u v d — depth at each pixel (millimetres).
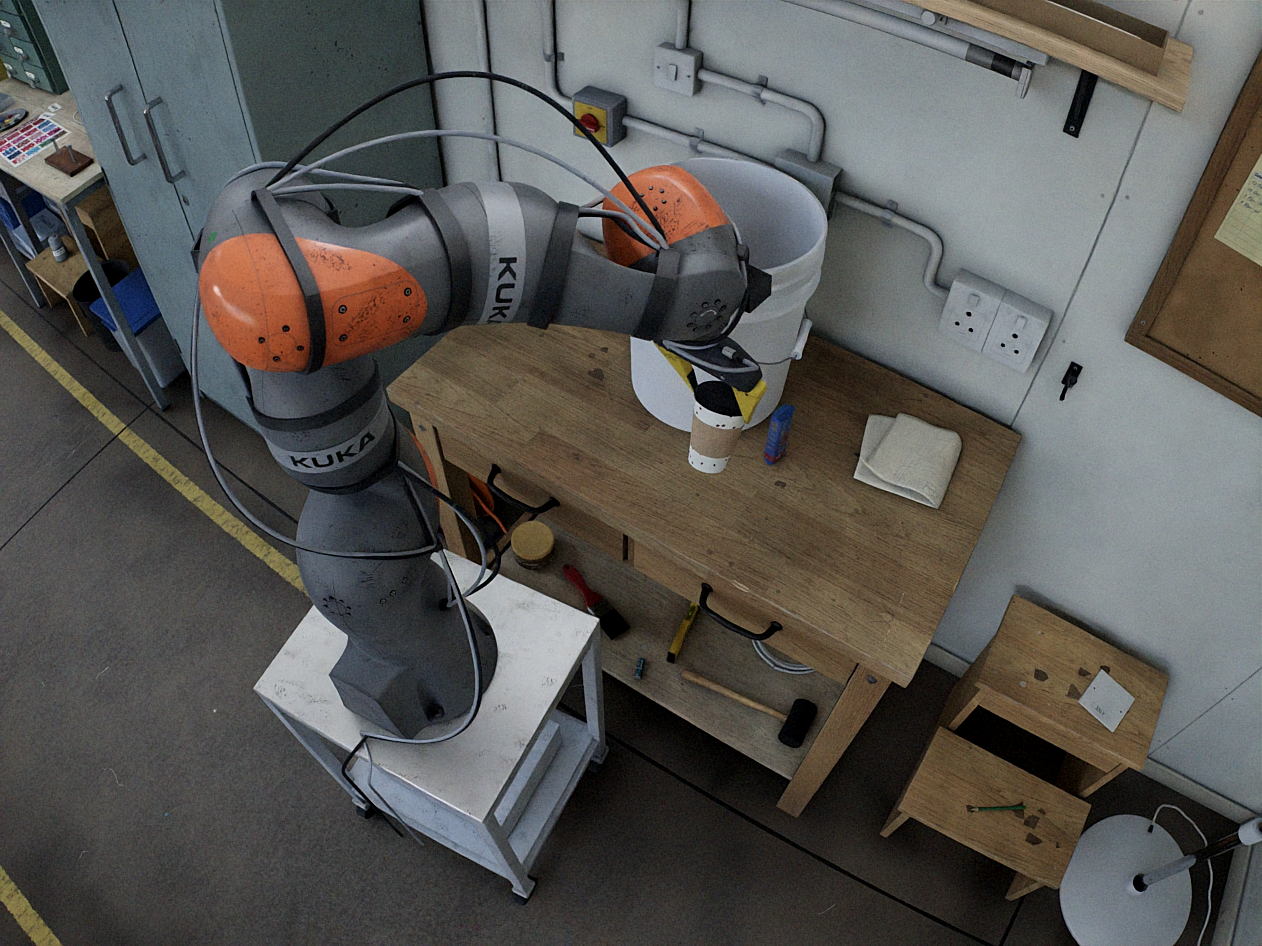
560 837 1820
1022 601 1683
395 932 1661
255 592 2184
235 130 1387
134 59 1421
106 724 1911
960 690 1878
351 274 646
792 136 1329
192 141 1507
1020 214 1182
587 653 1430
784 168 1329
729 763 1936
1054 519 1549
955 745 1723
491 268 727
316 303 628
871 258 1409
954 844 1798
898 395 1486
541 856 1791
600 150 760
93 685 1976
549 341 1551
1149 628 1568
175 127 1510
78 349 2776
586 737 1749
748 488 1354
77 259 2757
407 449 956
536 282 753
